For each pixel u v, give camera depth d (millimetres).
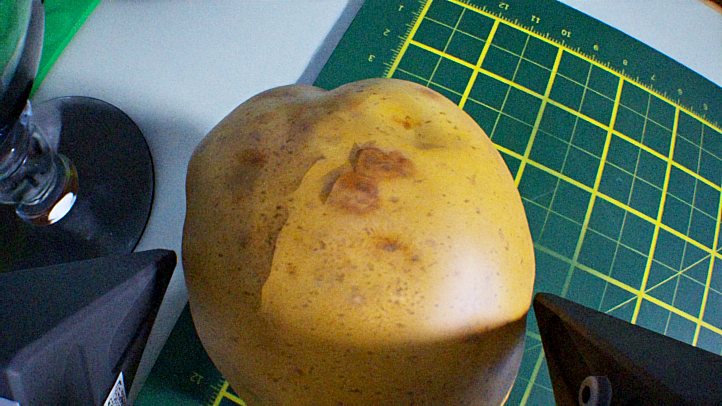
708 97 176
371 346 78
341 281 78
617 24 190
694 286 149
